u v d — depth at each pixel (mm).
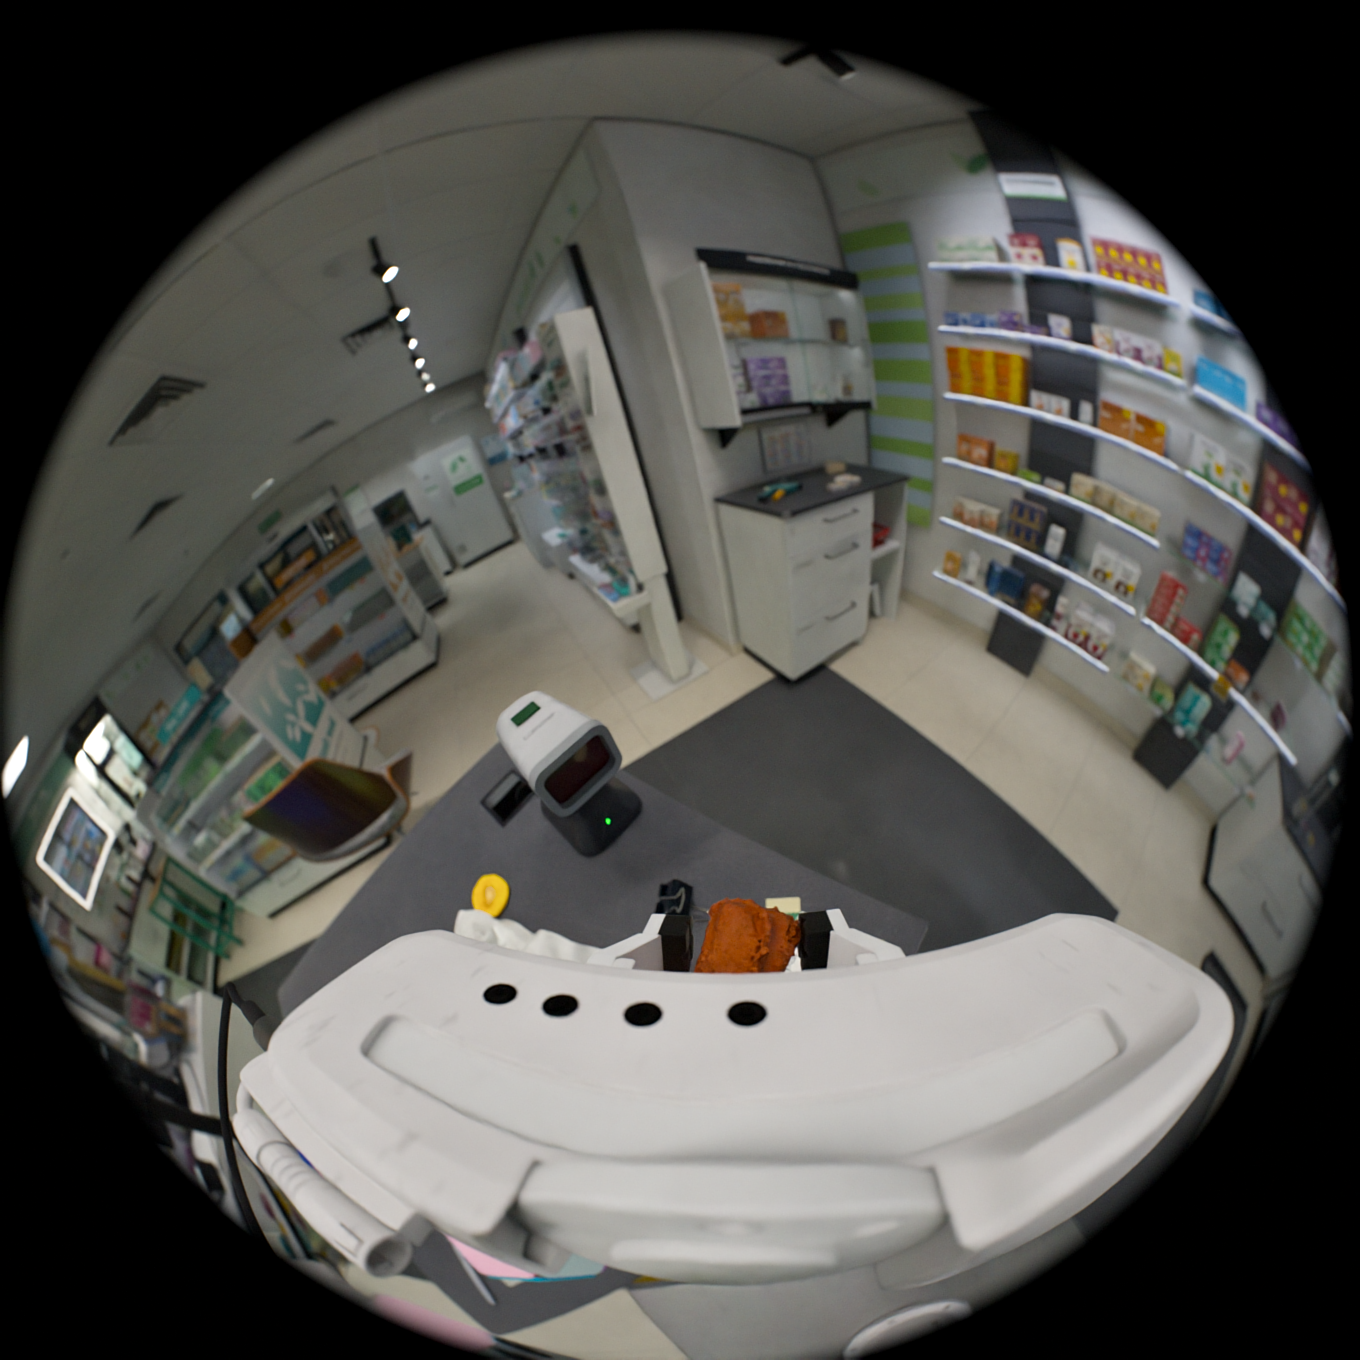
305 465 3075
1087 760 1073
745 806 1467
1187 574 473
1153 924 481
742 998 64
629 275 860
